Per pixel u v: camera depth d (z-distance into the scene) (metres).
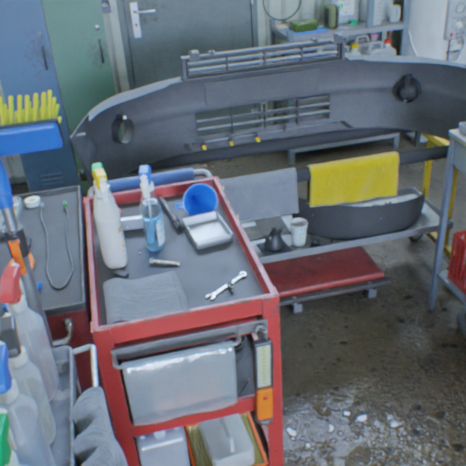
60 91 3.473
